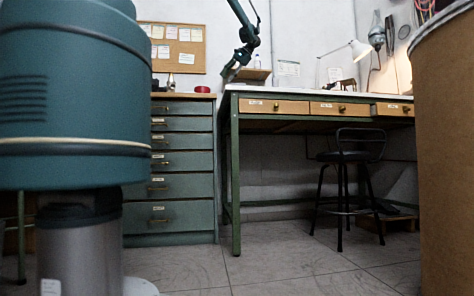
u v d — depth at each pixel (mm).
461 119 534
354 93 1254
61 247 380
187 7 1808
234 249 1115
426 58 633
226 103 1383
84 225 396
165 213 1259
